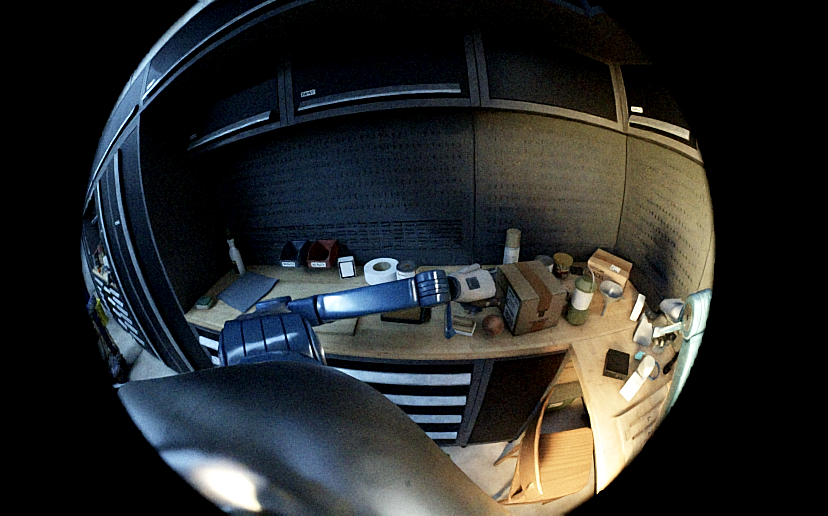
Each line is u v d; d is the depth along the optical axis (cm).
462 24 61.5
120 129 51.5
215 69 61.8
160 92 48.7
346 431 9.0
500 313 90.3
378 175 109.6
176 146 85.4
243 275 127.8
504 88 70.8
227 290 114.6
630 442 25.0
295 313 28.2
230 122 85.4
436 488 6.9
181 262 96.8
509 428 102.0
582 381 56.7
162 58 40.1
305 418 9.0
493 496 79.7
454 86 71.9
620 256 100.6
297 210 121.1
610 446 29.9
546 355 76.1
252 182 117.3
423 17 58.7
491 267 119.2
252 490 5.0
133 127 54.4
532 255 116.1
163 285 90.7
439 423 101.6
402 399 91.4
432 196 110.7
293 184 115.6
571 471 53.2
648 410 29.7
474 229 114.9
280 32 53.3
